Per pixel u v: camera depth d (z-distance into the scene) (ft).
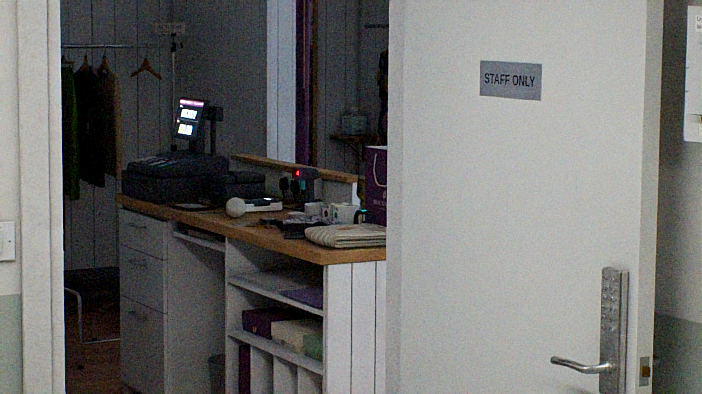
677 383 10.951
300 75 28.231
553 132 11.205
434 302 12.714
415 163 12.864
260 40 27.673
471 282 12.226
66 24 30.063
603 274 10.661
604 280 10.625
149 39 30.904
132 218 22.059
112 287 25.064
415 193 12.887
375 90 32.676
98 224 30.799
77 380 24.168
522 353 11.674
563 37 11.048
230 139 28.969
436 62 12.509
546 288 11.372
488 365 12.077
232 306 19.591
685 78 10.724
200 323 21.505
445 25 12.368
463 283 12.326
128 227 22.211
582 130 10.912
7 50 11.374
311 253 17.298
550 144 11.243
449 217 12.456
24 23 11.349
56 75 11.552
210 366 21.066
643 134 10.359
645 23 10.276
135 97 30.891
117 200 22.426
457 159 12.313
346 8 32.935
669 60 10.857
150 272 21.570
